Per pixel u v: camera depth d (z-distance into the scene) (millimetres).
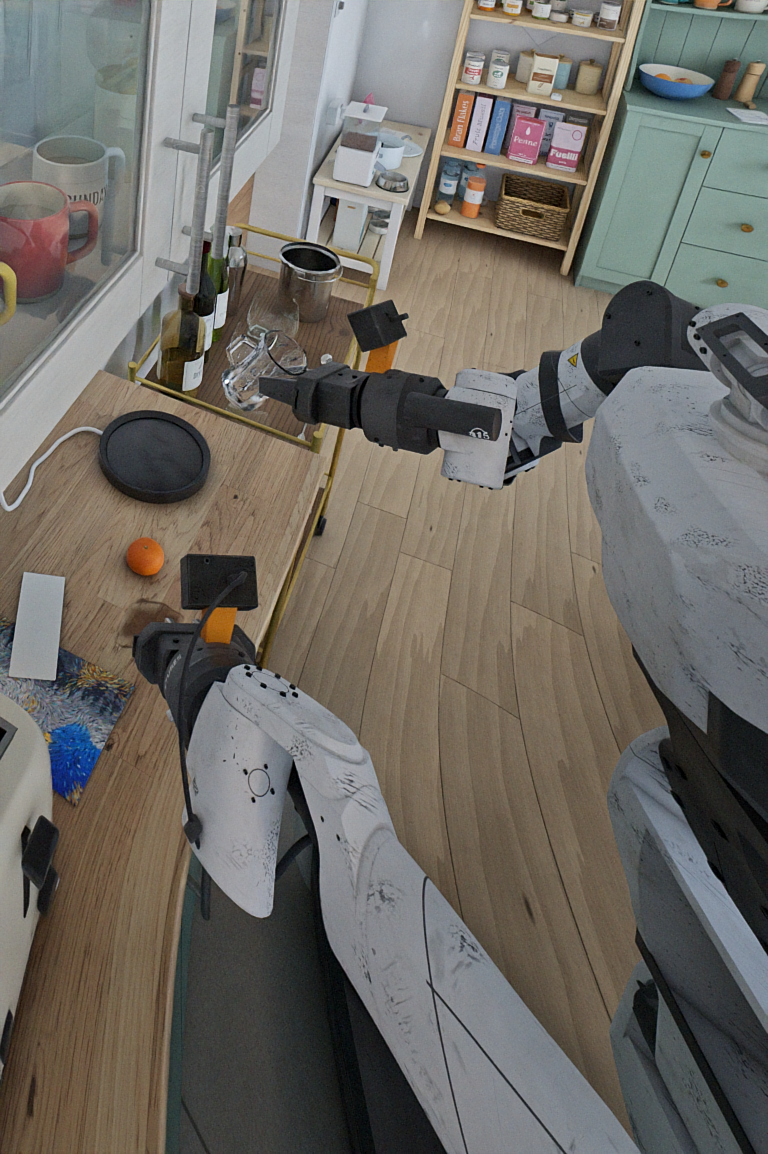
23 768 677
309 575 2066
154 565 1068
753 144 2867
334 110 3429
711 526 620
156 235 740
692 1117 963
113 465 1250
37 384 568
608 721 1766
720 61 3163
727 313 666
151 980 725
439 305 3255
